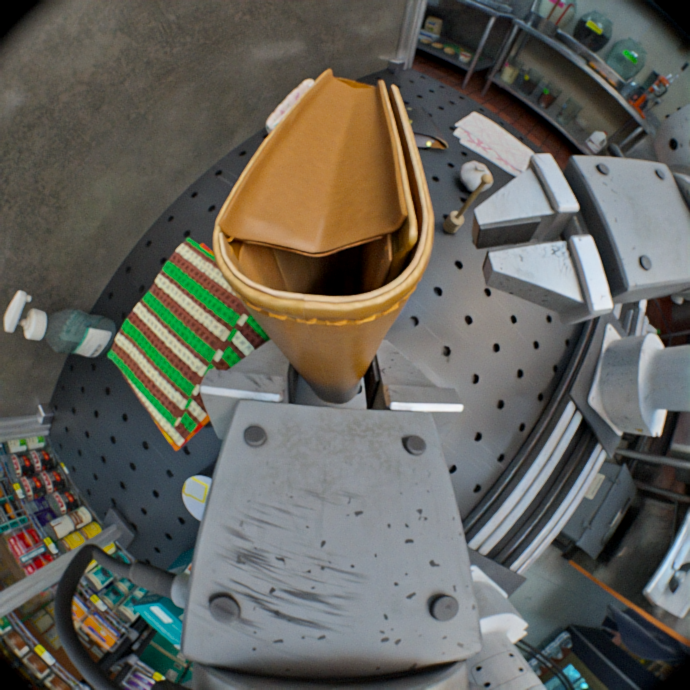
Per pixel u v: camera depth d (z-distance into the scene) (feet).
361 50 0.893
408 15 0.684
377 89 0.197
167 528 0.832
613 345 0.760
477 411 0.932
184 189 0.990
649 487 2.286
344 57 0.893
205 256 0.920
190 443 0.885
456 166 1.053
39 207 0.382
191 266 0.909
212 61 0.510
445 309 0.968
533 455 0.821
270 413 0.231
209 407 0.280
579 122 3.876
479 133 1.071
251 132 1.020
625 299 0.232
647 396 0.546
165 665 1.038
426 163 1.046
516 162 1.055
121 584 1.543
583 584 3.249
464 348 0.955
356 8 0.556
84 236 0.661
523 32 2.369
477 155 1.071
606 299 0.202
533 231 0.281
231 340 0.900
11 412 0.564
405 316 0.960
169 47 0.331
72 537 1.376
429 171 1.040
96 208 0.634
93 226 0.675
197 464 0.877
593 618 2.946
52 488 1.630
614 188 0.173
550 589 3.282
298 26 0.555
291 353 0.184
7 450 1.231
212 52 0.469
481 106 1.143
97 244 0.751
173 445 0.871
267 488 0.172
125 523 0.798
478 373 0.947
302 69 0.834
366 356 0.204
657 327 4.113
